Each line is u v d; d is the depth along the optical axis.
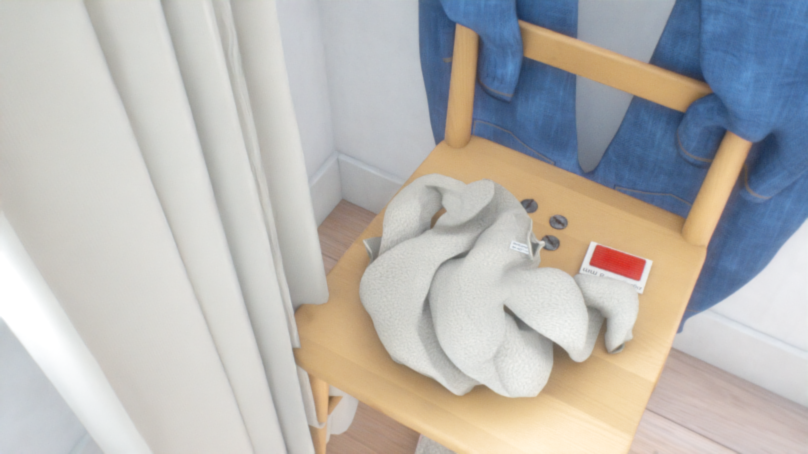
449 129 1.111
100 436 0.727
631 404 0.889
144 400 0.827
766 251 1.074
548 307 0.869
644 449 1.339
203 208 0.701
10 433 1.087
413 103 1.380
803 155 0.875
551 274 0.896
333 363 0.924
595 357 0.925
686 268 0.999
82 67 0.539
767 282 1.248
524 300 0.875
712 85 0.857
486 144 1.130
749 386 1.406
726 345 1.375
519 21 0.990
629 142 1.062
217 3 0.592
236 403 0.944
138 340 0.766
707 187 0.965
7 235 0.507
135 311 0.738
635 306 0.888
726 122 0.892
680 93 0.936
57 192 0.604
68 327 0.581
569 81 1.045
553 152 1.145
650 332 0.944
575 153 1.130
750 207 1.029
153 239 0.687
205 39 0.587
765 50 0.809
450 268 0.899
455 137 1.114
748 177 0.974
